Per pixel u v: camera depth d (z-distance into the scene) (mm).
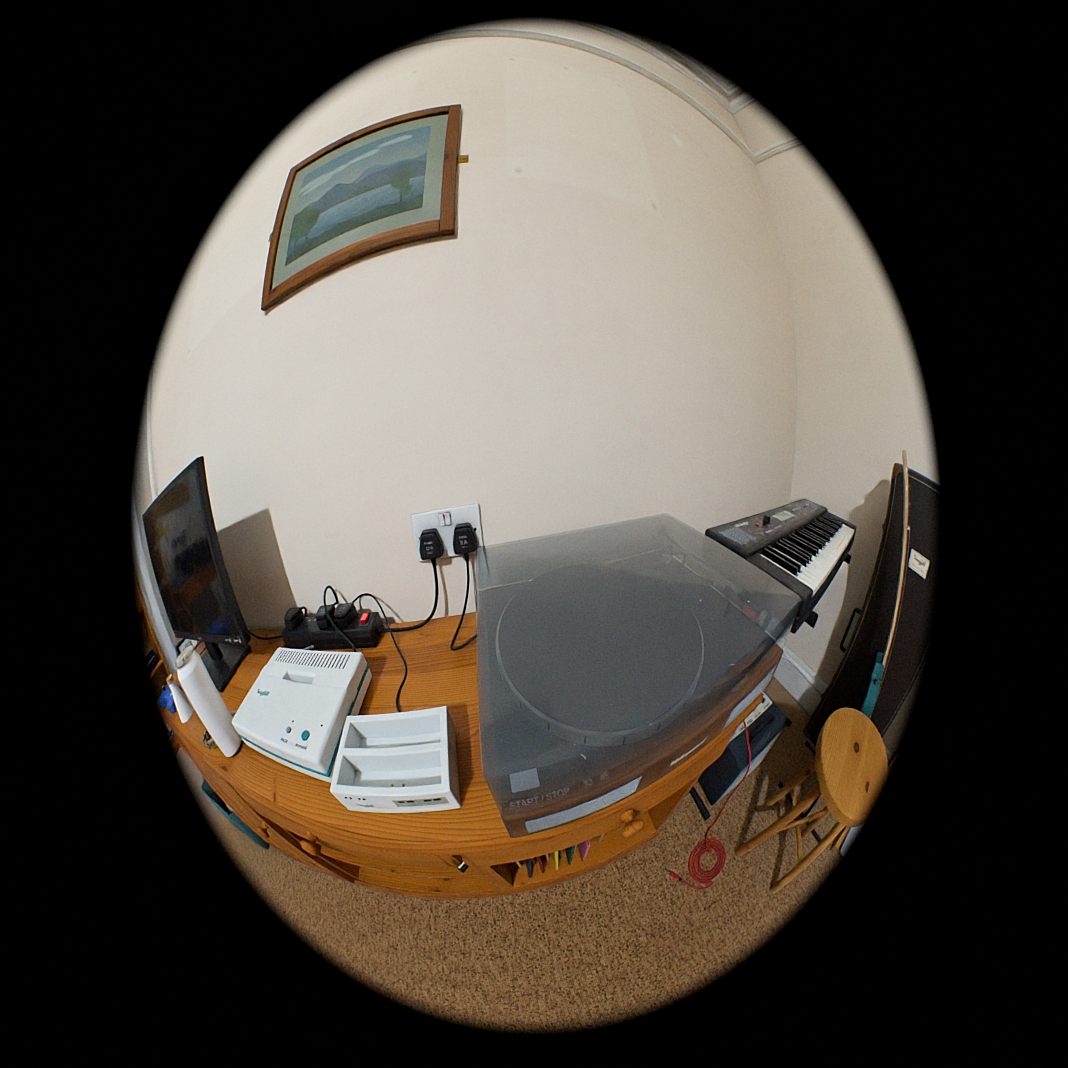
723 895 231
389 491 450
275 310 259
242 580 376
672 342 497
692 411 559
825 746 209
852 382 357
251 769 126
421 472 457
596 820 198
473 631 479
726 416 590
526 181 326
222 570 217
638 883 388
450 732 265
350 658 323
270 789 125
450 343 406
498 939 273
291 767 167
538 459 505
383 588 496
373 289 333
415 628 476
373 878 318
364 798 164
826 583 306
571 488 538
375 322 355
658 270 439
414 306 367
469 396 442
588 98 229
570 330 448
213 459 272
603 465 541
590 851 473
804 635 709
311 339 318
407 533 480
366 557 470
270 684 229
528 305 417
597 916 324
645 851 475
